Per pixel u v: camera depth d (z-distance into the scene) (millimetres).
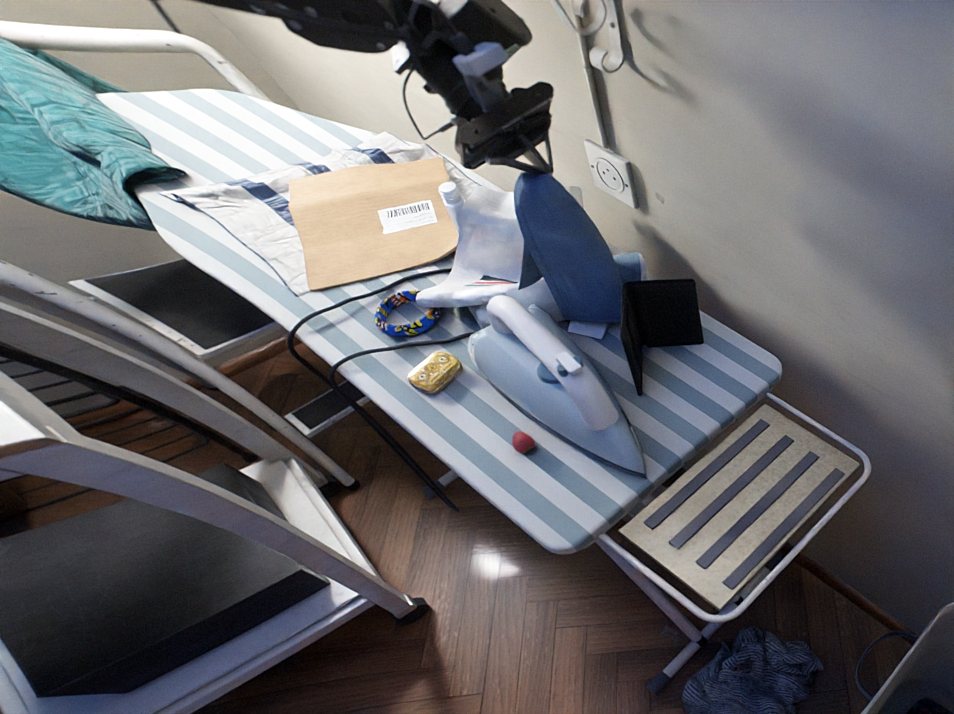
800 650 1454
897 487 1111
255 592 1227
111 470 865
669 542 786
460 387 875
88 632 1198
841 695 1490
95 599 1225
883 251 746
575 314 913
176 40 1264
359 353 876
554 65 878
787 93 674
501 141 719
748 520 808
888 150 647
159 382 1243
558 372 730
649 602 1581
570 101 913
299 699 1410
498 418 851
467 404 860
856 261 785
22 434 810
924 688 1507
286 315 925
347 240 1013
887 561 1355
